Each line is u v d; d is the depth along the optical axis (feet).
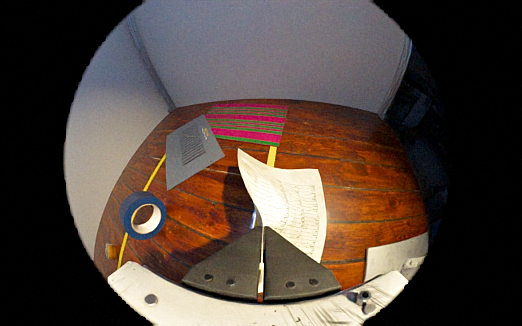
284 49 1.047
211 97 1.857
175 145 1.302
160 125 1.817
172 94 1.876
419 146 3.146
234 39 1.024
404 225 0.426
